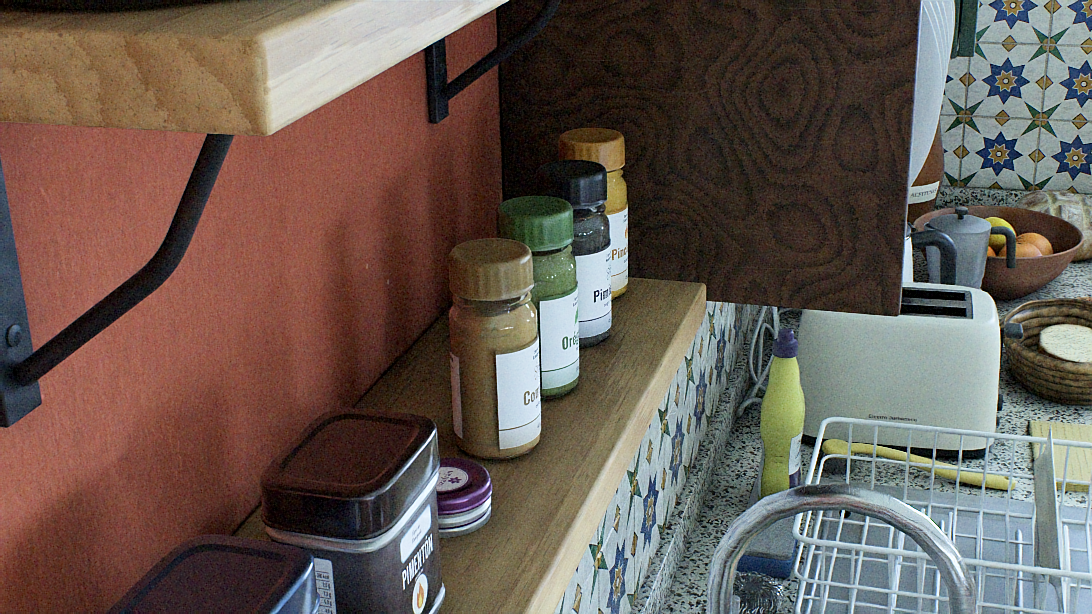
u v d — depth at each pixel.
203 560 0.482
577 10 0.933
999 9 2.698
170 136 0.577
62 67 0.344
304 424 0.720
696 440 1.805
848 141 0.913
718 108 0.929
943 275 2.159
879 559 1.653
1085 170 2.759
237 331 0.645
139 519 0.579
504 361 0.687
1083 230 2.566
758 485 1.783
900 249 0.929
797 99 0.913
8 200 0.483
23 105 0.351
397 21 0.402
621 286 0.902
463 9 0.453
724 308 1.932
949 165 2.829
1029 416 2.024
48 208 0.505
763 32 0.903
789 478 1.755
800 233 0.944
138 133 0.555
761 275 0.962
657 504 1.591
